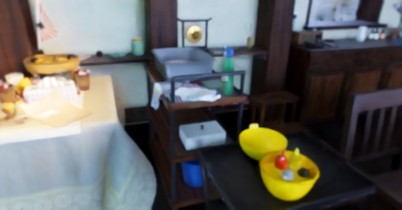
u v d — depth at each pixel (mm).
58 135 1304
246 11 2571
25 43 1868
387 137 1389
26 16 1910
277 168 887
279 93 2557
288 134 1242
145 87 2552
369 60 2689
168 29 2135
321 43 2527
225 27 2568
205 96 1427
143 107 2590
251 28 2654
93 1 2144
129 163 1457
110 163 1459
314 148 1171
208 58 1845
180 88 1507
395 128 2956
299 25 2808
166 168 2005
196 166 1725
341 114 2862
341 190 933
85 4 2134
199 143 1642
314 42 2655
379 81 2849
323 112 2771
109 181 1499
